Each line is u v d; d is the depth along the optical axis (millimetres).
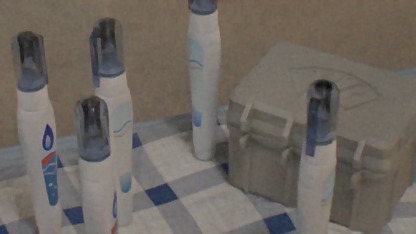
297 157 547
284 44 592
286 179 557
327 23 736
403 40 757
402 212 554
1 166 618
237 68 741
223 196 580
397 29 750
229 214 567
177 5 705
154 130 635
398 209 556
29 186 598
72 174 605
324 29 738
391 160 516
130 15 703
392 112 531
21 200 589
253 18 722
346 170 529
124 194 552
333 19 735
